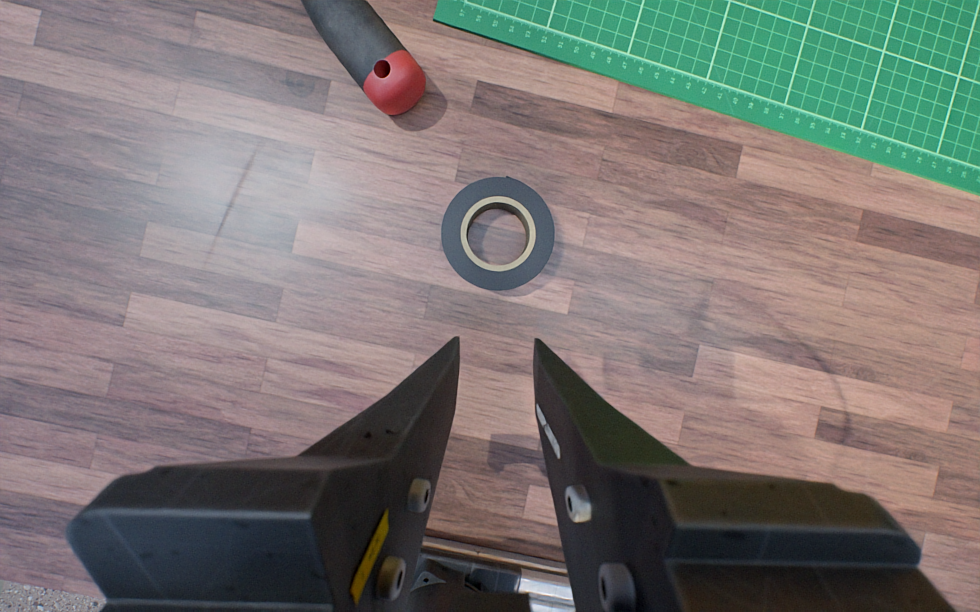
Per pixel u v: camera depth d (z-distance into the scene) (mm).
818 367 249
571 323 243
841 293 250
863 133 248
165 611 51
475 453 240
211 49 234
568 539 88
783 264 249
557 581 224
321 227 237
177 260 233
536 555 242
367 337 238
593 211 244
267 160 236
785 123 246
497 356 241
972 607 253
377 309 238
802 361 249
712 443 246
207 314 234
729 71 244
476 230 241
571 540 86
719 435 247
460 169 240
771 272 248
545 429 104
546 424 104
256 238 235
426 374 99
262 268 235
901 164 249
